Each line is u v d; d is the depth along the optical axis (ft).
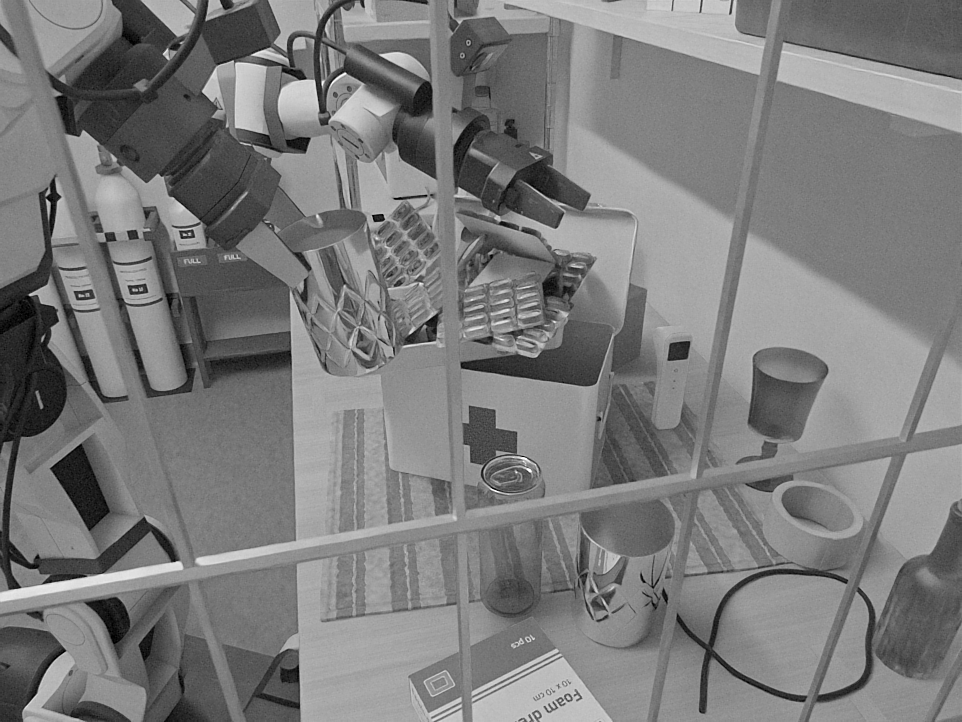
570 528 2.830
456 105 2.537
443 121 0.492
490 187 2.433
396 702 2.216
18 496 3.077
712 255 3.807
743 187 0.576
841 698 2.200
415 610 2.516
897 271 2.588
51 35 1.631
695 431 3.363
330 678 2.291
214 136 1.945
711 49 2.046
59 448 3.223
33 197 2.785
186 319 9.233
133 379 0.535
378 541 0.667
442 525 0.679
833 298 2.936
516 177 2.440
